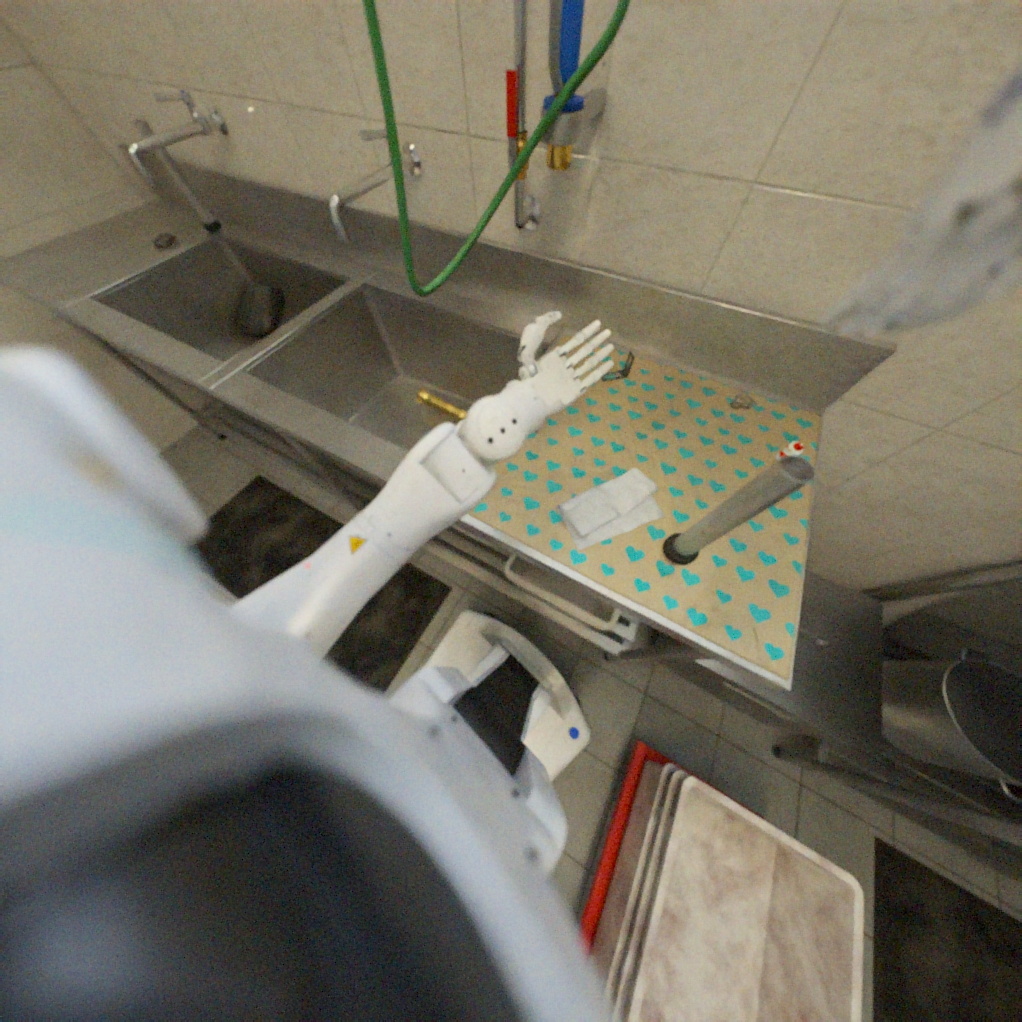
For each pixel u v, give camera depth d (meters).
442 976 0.061
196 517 0.150
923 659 1.091
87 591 0.052
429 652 1.299
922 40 0.368
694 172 0.536
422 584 1.428
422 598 1.398
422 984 0.060
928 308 0.178
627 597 0.513
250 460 1.780
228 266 1.207
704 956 0.736
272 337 0.853
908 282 0.168
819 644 0.871
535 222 0.705
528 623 1.349
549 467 0.638
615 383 0.753
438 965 0.063
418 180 0.762
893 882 0.972
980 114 0.385
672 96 0.485
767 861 0.809
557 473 0.631
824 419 0.740
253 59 0.730
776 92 0.440
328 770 0.081
